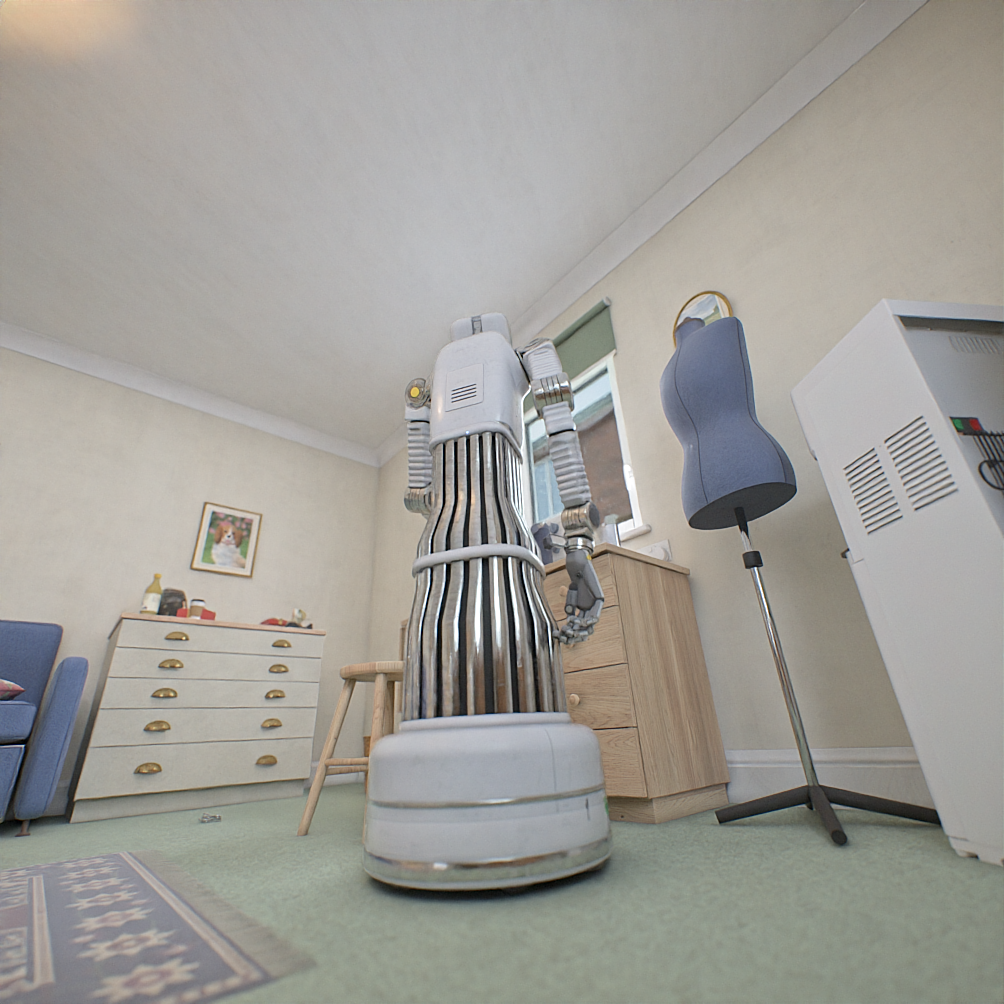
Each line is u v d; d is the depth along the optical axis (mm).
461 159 2139
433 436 1247
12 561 2548
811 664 1472
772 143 2008
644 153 2156
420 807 788
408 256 2552
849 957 505
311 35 1740
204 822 1767
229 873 1008
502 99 1945
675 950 544
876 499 1000
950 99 1546
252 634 2621
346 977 525
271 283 2656
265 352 3114
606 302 2485
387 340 3076
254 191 2215
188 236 2390
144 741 2185
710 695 1630
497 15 1718
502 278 2705
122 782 2092
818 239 1765
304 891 850
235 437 3547
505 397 1266
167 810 2194
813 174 1839
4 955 624
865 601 1022
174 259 2497
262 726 2504
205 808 2241
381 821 829
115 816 2079
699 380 1511
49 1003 493
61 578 2653
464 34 1760
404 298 2792
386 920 688
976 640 809
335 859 1078
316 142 2049
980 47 1516
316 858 1098
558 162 2171
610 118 2026
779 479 1313
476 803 771
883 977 463
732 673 1639
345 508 3941
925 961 488
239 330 2940
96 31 1701
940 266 1461
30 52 1742
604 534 1668
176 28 1705
